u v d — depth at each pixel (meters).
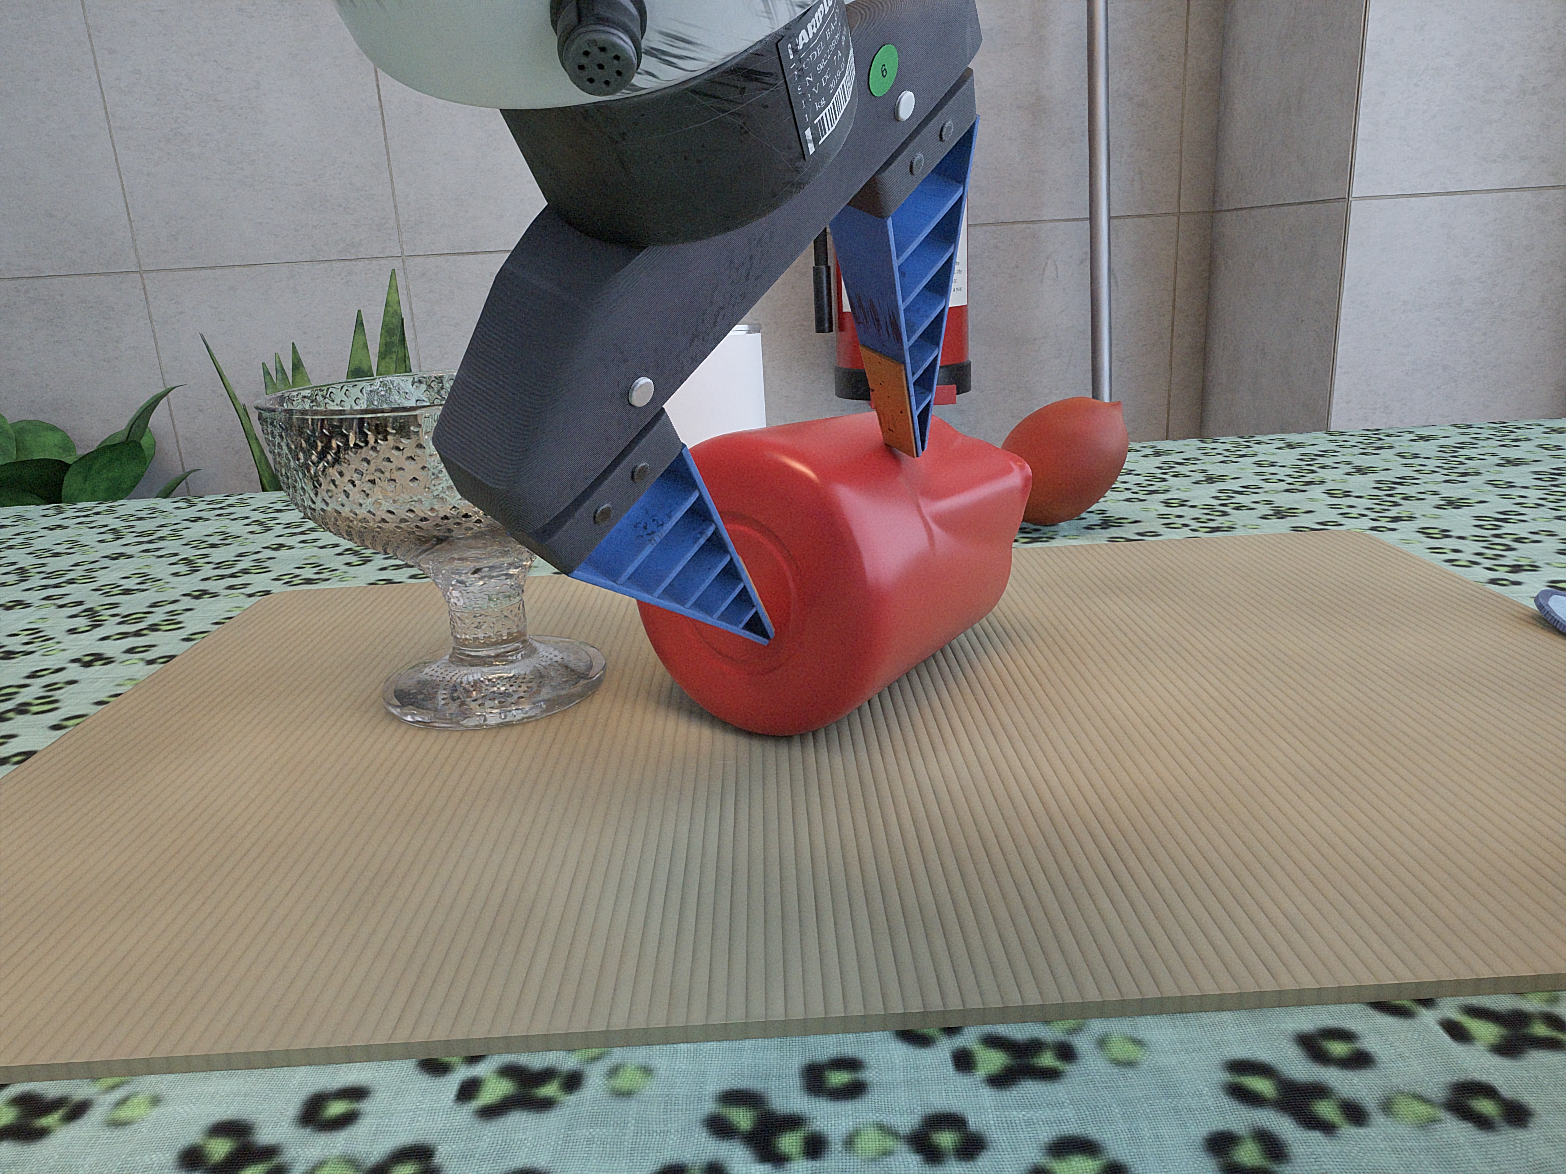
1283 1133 0.183
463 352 1.296
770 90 0.164
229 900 0.262
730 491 0.310
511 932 0.244
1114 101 1.240
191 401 1.302
